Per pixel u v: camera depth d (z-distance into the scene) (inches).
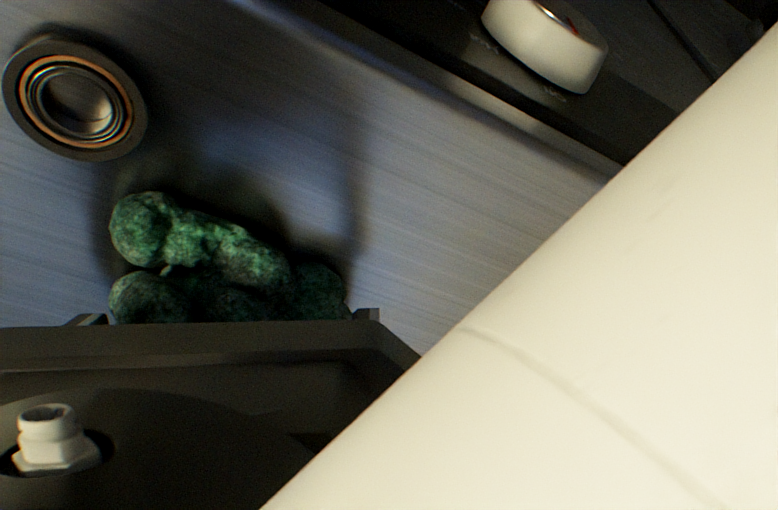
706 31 32.96
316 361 8.26
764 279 2.25
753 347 2.17
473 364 2.48
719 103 2.82
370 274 12.23
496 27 13.22
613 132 13.79
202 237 10.49
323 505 2.39
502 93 12.08
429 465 2.28
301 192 11.05
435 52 11.45
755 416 2.11
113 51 9.29
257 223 11.20
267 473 5.65
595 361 2.27
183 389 7.54
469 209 11.90
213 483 5.19
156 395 5.81
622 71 18.64
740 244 2.32
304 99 10.21
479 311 2.81
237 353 8.11
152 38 9.30
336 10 10.69
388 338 8.98
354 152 10.85
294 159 10.71
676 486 2.06
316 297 11.39
